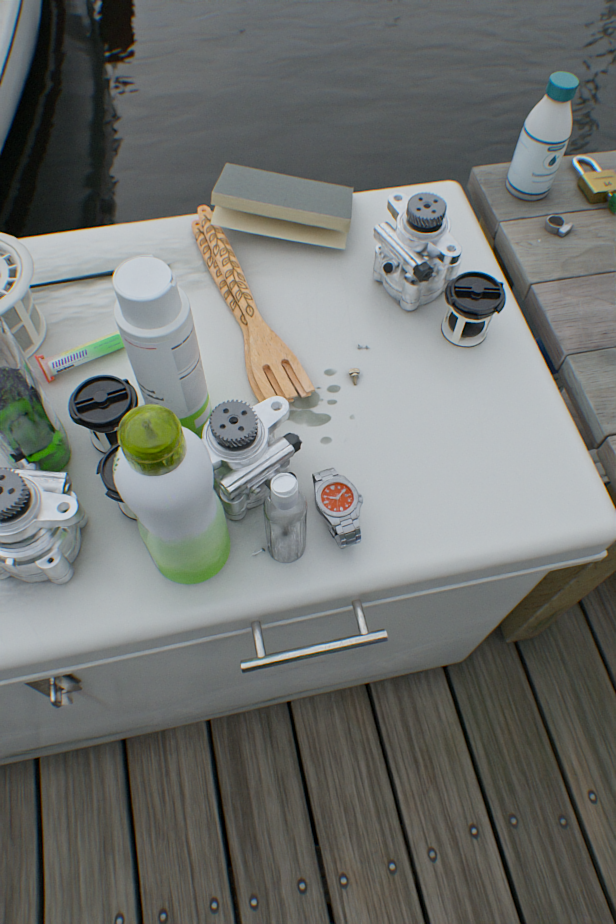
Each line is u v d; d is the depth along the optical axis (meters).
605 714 1.154
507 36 4.023
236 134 3.503
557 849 1.054
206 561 0.582
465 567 0.650
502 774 1.106
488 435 0.712
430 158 3.448
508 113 3.651
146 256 0.534
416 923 1.003
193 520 0.514
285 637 0.779
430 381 0.744
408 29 4.030
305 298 0.798
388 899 1.017
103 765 1.098
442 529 0.658
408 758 1.114
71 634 0.602
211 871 1.029
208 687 0.916
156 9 4.072
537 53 3.944
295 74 3.773
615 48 3.986
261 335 0.747
